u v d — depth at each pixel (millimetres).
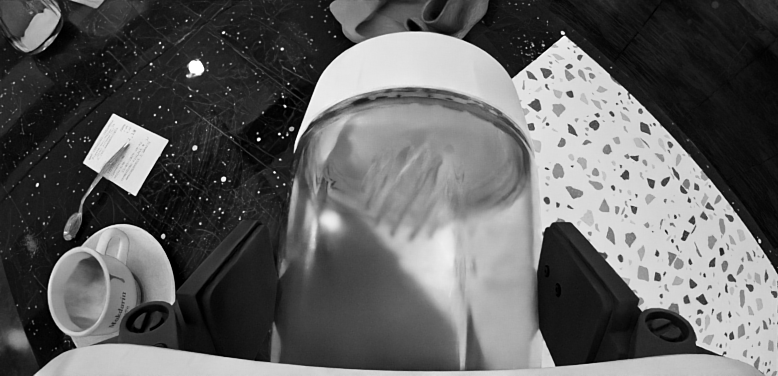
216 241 263
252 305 90
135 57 327
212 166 283
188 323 70
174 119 299
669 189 270
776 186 911
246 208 271
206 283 71
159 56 327
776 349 214
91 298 228
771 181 924
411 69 116
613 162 279
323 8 338
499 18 332
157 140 292
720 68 906
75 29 350
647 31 1078
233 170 282
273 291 106
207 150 288
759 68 771
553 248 90
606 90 303
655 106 300
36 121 307
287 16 335
